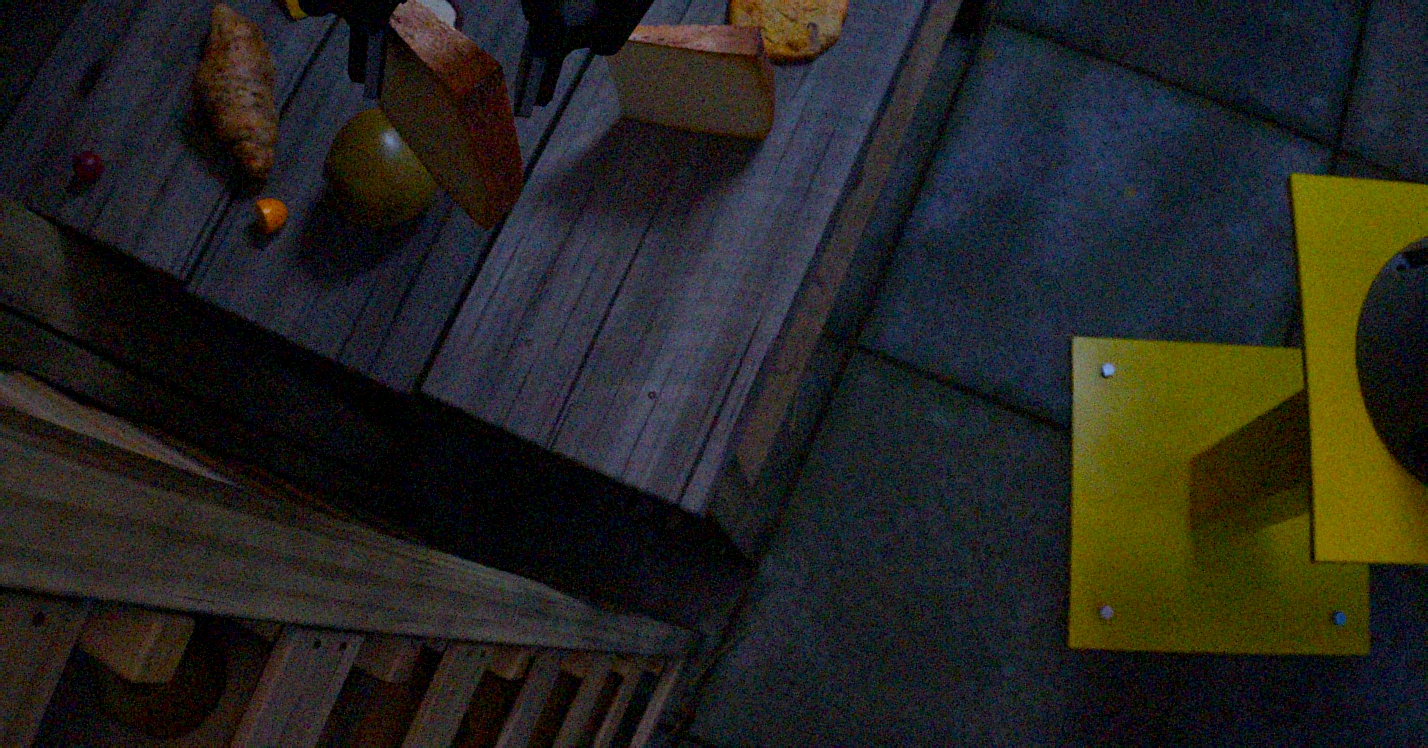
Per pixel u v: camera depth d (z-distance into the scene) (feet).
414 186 2.271
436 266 2.397
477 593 1.700
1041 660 4.650
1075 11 5.488
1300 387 4.780
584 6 1.270
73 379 2.633
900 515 4.900
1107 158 5.245
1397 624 4.472
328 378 4.666
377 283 2.404
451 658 1.873
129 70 2.673
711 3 2.497
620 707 3.705
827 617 4.816
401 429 5.296
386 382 2.336
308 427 4.182
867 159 4.600
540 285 2.353
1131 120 5.285
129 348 3.030
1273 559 4.589
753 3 2.442
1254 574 4.584
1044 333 5.047
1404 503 2.538
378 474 4.914
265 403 3.834
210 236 2.510
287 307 2.416
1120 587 4.648
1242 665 4.524
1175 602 4.599
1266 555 4.599
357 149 2.219
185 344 3.278
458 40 1.291
